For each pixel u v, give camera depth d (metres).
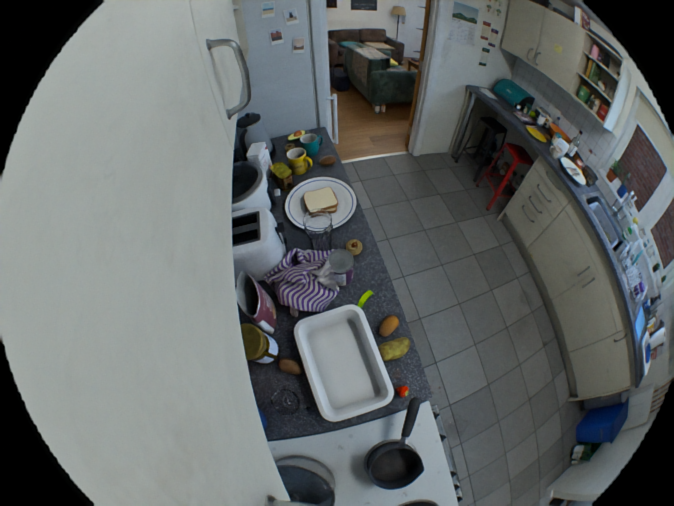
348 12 3.159
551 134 1.275
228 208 0.253
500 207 2.099
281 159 1.069
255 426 0.149
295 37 0.718
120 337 0.059
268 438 0.552
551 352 1.407
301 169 0.985
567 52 0.596
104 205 0.061
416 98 1.919
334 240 0.857
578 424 0.977
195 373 0.105
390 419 0.591
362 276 0.793
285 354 0.679
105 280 0.058
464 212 2.057
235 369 0.160
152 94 0.092
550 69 0.881
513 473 0.946
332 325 0.714
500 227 1.984
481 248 1.880
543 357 1.400
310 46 0.787
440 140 2.293
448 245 1.896
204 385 0.109
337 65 3.920
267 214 0.685
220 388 0.125
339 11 3.107
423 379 0.635
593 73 0.510
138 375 0.061
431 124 2.080
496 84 1.597
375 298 0.758
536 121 1.456
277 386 0.632
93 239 0.053
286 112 1.069
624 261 0.788
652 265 0.599
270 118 1.071
